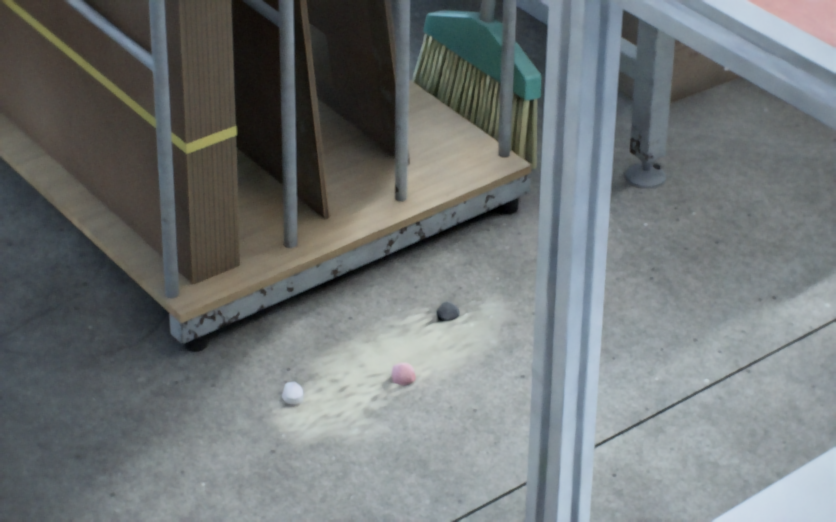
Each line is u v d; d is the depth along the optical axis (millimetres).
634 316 2897
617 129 3295
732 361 2819
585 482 2014
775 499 2213
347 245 2909
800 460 2657
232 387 2753
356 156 3091
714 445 2677
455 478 2615
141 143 2822
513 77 3144
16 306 2889
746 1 1586
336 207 2981
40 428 2679
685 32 1663
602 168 1847
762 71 1608
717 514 2571
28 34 3010
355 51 3056
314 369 2787
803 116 3337
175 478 2606
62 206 2970
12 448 2647
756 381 2785
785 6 1578
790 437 2693
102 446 2653
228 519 2547
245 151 3084
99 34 2828
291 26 2739
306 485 2599
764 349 2842
